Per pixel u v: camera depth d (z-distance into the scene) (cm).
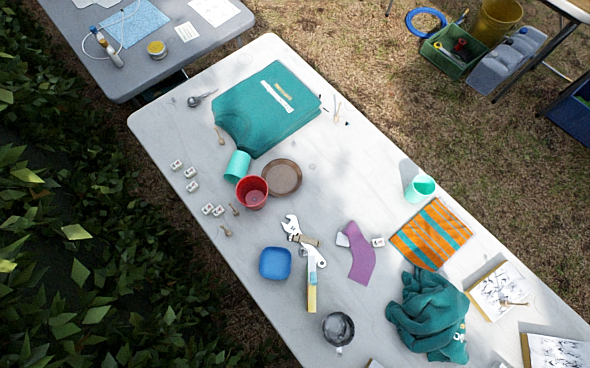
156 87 211.5
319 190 106.3
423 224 101.3
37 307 40.2
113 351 59.1
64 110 126.3
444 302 80.2
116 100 122.0
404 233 100.0
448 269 96.3
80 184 99.4
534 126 201.9
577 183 186.9
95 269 75.9
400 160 110.6
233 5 140.1
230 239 100.0
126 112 207.1
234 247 99.1
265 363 137.3
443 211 102.9
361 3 245.4
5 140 88.0
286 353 153.2
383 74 218.5
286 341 88.9
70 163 123.7
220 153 111.8
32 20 227.4
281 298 93.3
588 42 229.2
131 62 127.9
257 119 110.3
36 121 102.8
